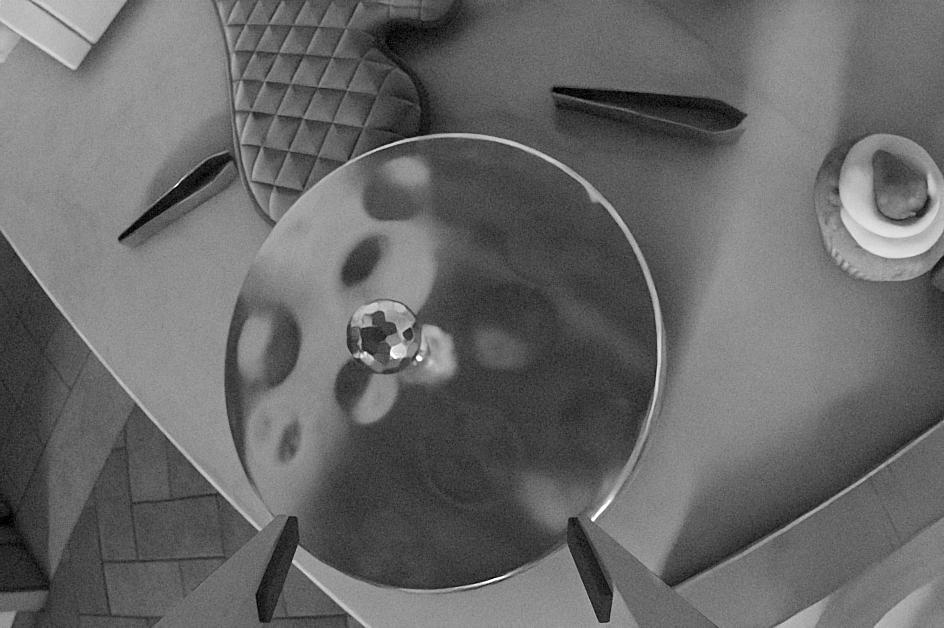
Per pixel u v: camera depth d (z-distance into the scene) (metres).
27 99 0.586
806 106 0.346
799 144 0.343
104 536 1.530
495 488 0.263
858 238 0.273
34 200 0.537
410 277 0.292
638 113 0.360
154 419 0.436
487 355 0.273
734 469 0.321
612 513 0.335
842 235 0.280
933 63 0.324
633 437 0.254
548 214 0.281
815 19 0.353
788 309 0.328
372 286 0.297
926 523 0.269
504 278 0.278
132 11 0.554
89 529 1.552
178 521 1.465
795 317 0.326
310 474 0.287
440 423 0.273
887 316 0.310
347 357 0.291
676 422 0.335
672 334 0.345
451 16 0.410
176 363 0.438
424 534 0.267
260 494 0.297
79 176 0.519
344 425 0.285
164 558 1.461
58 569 1.568
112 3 0.530
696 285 0.346
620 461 0.253
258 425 0.303
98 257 0.487
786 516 0.307
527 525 0.257
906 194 0.249
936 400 0.293
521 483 0.260
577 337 0.265
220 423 0.417
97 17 0.525
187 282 0.449
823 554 0.284
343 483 0.281
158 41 0.526
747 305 0.336
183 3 0.528
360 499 0.278
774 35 0.360
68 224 0.510
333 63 0.417
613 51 0.389
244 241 0.441
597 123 0.382
